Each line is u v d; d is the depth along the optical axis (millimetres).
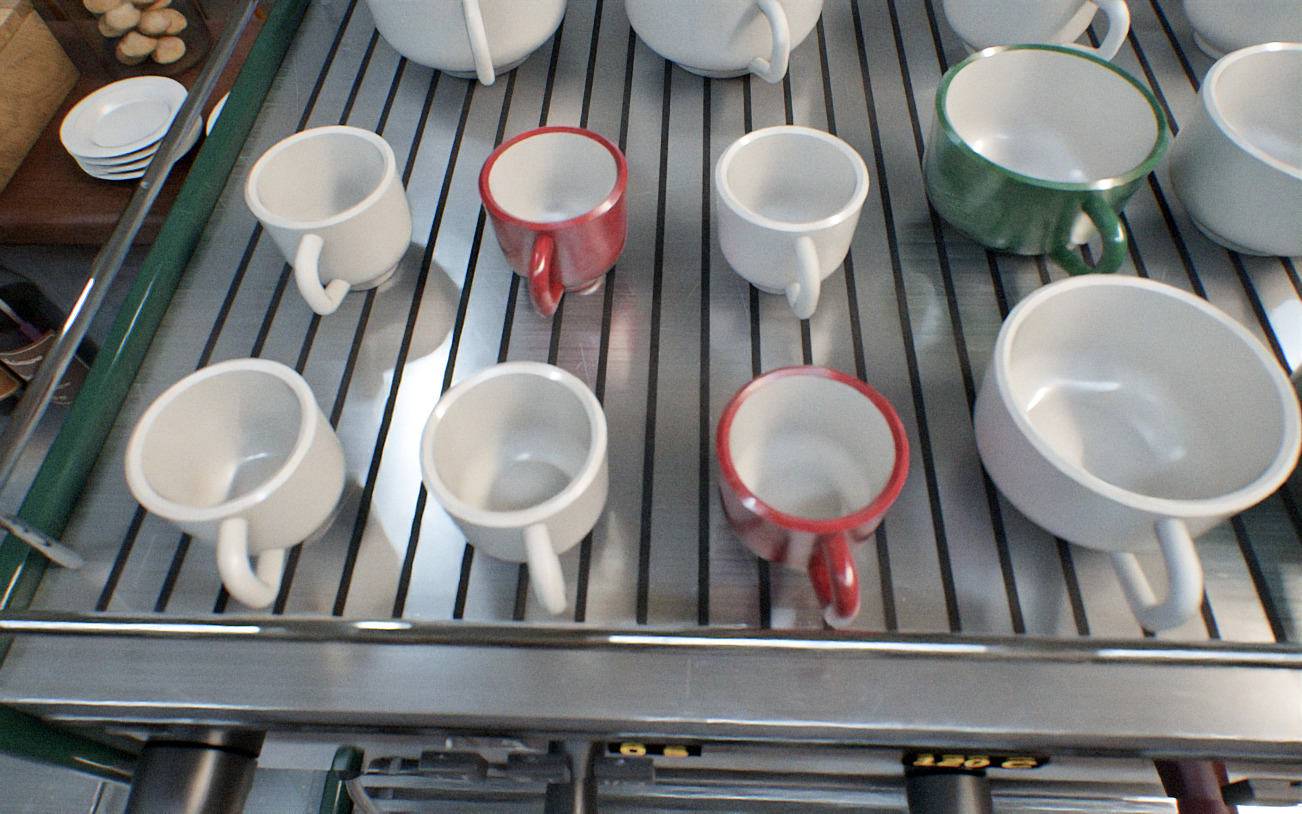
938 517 311
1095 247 383
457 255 390
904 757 296
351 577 303
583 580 300
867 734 280
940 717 272
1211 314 285
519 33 425
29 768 700
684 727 281
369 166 369
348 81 465
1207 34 440
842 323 362
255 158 431
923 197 404
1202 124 348
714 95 450
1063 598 293
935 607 292
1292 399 264
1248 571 297
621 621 292
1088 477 251
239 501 259
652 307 369
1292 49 365
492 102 452
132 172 757
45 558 308
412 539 311
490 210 328
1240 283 370
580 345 359
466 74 460
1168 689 276
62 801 685
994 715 272
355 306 374
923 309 366
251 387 297
